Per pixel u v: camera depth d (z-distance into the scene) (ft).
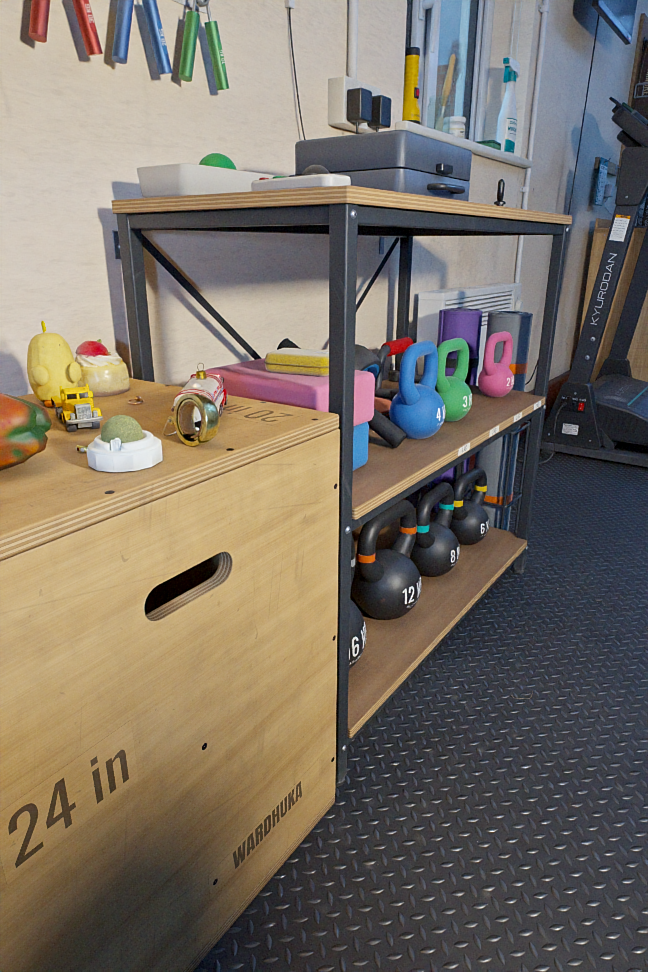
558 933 2.579
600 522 6.427
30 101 2.734
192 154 3.492
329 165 3.263
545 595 5.081
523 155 7.345
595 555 5.740
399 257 5.232
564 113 8.177
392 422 3.775
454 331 5.297
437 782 3.306
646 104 10.433
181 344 3.705
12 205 2.761
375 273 4.991
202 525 1.971
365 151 3.132
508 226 3.612
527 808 3.153
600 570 5.474
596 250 9.975
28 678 1.568
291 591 2.461
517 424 4.492
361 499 2.876
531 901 2.705
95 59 2.932
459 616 4.242
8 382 2.907
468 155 3.615
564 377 10.455
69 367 2.540
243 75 3.675
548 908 2.676
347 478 2.699
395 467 3.293
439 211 2.859
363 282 5.145
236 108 3.682
